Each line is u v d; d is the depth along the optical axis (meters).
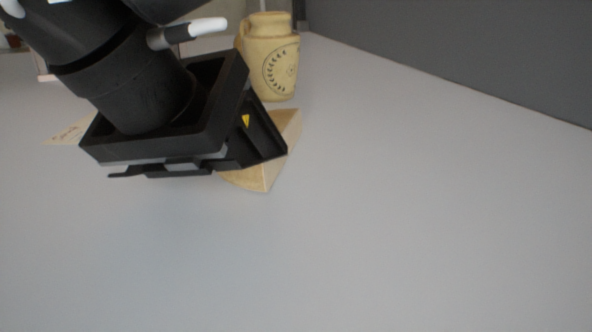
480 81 0.544
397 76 0.636
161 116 0.233
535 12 0.448
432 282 0.223
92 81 0.204
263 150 0.303
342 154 0.379
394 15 0.712
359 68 0.695
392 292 0.217
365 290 0.219
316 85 0.604
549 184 0.315
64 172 0.366
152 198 0.318
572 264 0.232
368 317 0.202
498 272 0.228
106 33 0.195
